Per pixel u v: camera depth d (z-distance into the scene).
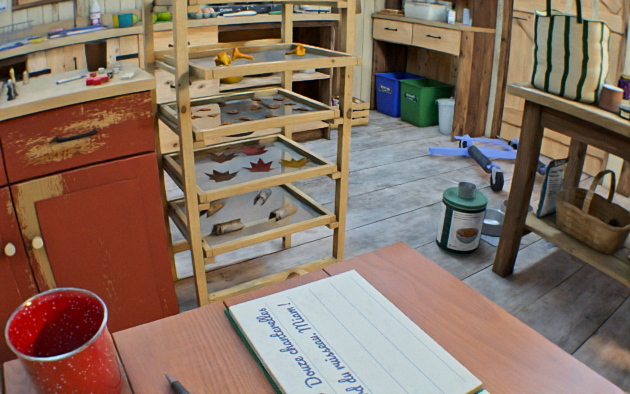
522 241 2.079
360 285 0.497
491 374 0.387
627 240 1.621
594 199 1.719
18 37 2.361
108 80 1.039
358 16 3.699
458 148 2.991
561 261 1.914
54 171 1.013
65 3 2.465
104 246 1.160
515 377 0.381
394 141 3.346
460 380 0.369
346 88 1.385
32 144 0.955
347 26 1.297
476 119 3.453
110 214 1.137
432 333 0.443
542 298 1.674
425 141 3.375
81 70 1.258
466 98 3.297
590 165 2.871
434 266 0.551
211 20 2.480
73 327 0.374
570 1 1.367
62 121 0.979
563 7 2.682
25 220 1.011
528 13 2.974
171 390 0.368
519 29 3.092
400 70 4.126
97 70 1.213
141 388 0.366
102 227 1.138
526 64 3.137
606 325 1.493
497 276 1.821
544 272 1.838
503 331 0.441
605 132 1.286
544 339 0.425
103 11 2.633
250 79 2.954
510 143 3.122
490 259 1.939
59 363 0.289
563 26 1.284
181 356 0.407
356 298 0.477
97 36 2.166
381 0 3.749
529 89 1.458
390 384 0.369
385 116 3.963
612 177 1.593
